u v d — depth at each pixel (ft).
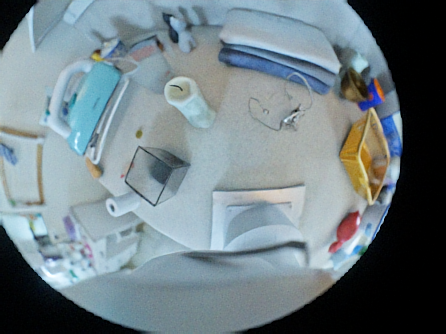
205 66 0.875
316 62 0.368
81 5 0.488
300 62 0.462
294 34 0.421
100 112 0.777
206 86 0.845
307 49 0.380
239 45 0.586
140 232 3.843
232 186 0.690
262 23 0.497
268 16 0.505
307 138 0.574
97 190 3.029
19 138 0.701
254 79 0.740
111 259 2.166
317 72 0.408
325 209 0.425
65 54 1.161
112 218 2.742
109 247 2.622
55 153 1.662
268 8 0.474
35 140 1.074
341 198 0.377
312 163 0.539
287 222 0.357
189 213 0.741
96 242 1.610
